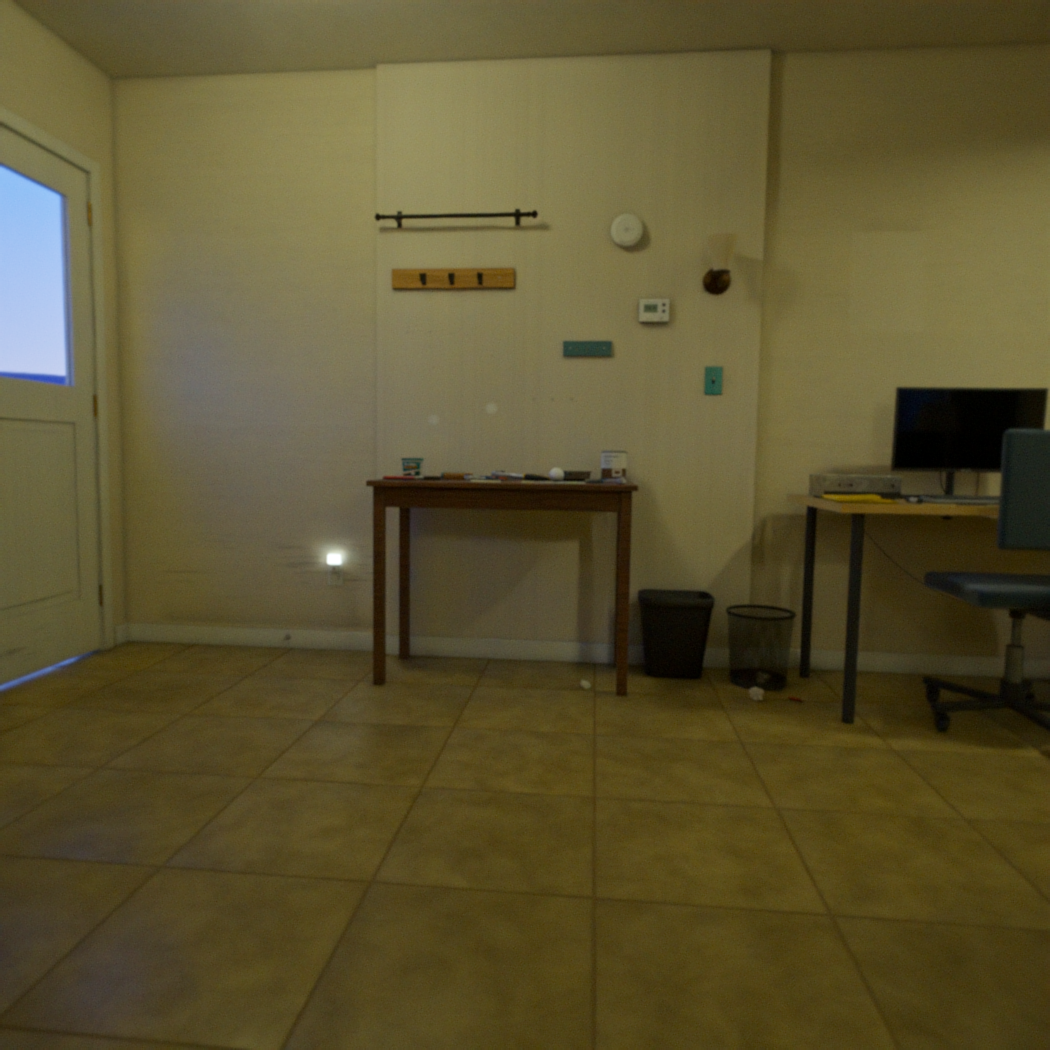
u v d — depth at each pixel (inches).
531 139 122.77
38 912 56.37
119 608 136.13
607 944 53.60
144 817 71.33
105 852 64.97
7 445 109.54
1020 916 57.65
